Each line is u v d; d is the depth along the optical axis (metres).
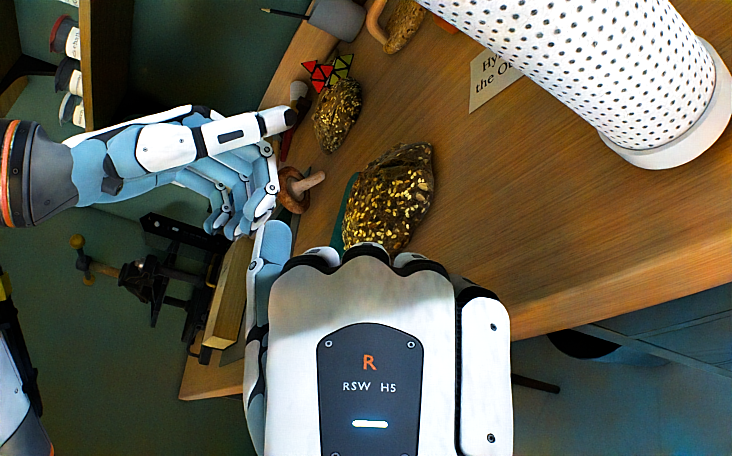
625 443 0.870
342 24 0.676
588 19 0.095
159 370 1.587
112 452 1.379
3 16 0.743
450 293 0.125
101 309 1.552
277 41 0.873
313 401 0.100
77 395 1.389
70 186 0.201
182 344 1.674
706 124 0.117
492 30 0.105
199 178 0.286
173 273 1.275
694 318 0.297
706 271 0.136
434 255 0.276
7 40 0.805
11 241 1.442
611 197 0.166
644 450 0.822
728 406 0.693
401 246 0.306
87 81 0.732
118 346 1.537
